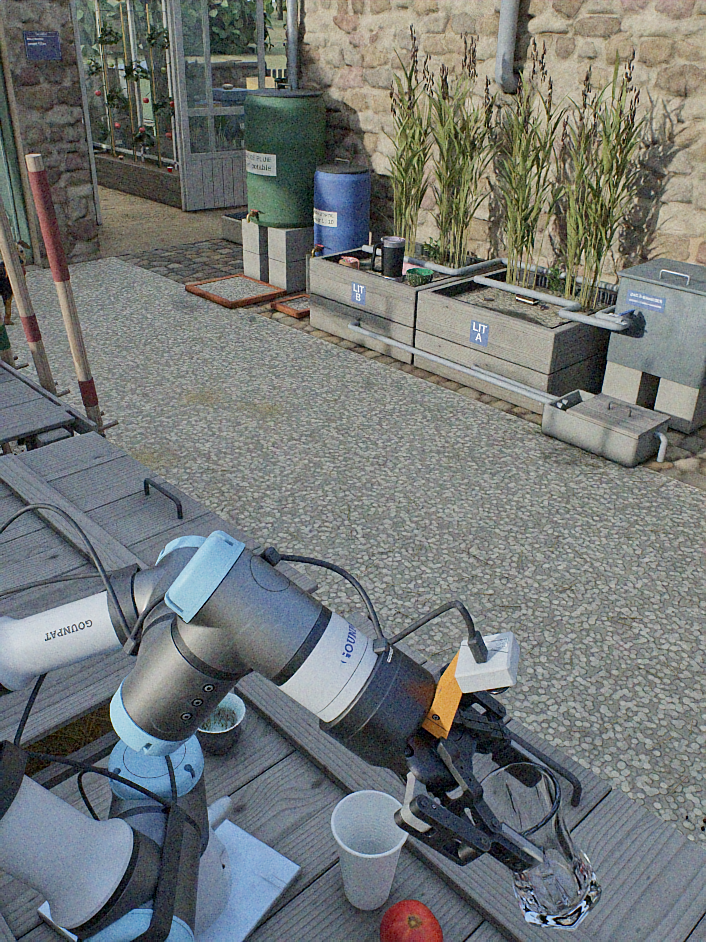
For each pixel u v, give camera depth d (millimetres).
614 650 2640
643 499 3480
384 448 3851
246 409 4204
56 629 663
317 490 3498
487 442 3930
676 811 2107
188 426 4022
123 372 4605
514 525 3282
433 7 4971
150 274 6345
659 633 2716
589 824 989
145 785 764
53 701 1149
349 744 544
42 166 1744
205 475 3596
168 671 549
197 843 759
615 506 3428
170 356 4841
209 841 858
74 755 1158
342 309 5062
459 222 4902
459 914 887
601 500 3470
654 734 2331
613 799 1022
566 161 4681
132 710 565
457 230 5378
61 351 4870
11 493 1643
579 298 4483
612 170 4092
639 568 3038
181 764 786
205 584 524
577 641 2675
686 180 4202
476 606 2828
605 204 4176
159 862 699
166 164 9031
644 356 4067
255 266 6118
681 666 2578
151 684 557
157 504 1616
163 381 4508
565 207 4777
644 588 2933
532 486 3566
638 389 4162
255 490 3490
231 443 3874
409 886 914
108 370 4627
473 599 2862
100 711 1671
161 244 7186
